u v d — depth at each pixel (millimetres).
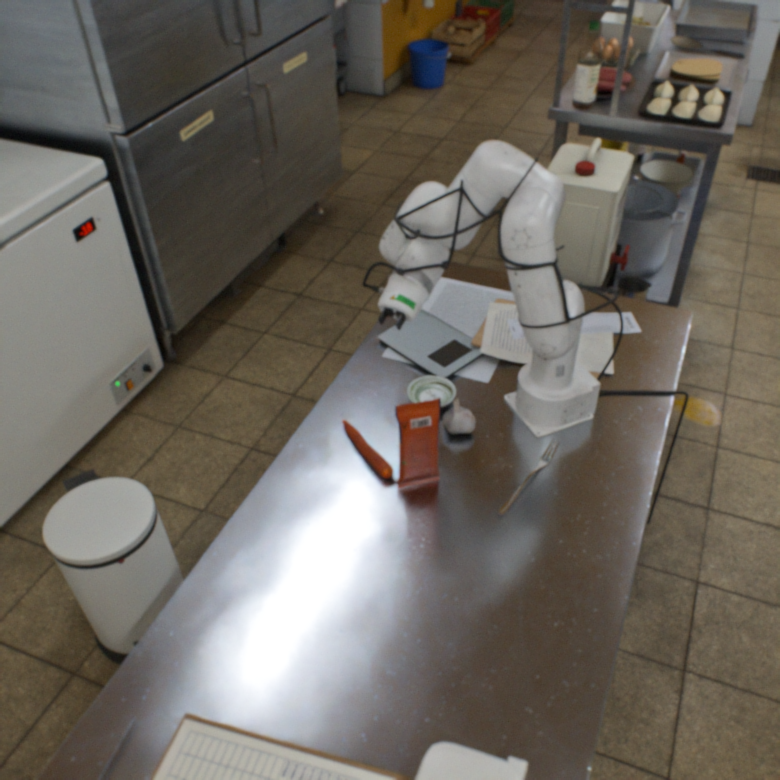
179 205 2617
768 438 2661
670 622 2117
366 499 1316
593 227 2387
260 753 987
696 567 2255
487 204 1214
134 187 2421
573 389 1418
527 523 1277
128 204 2474
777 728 1895
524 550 1235
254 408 2773
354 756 989
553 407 1406
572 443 1419
